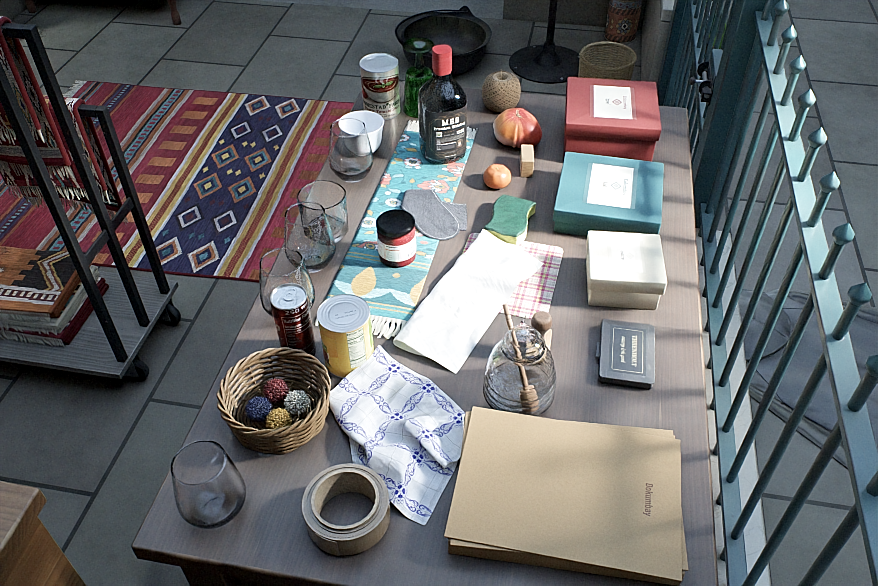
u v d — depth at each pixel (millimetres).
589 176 1434
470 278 1303
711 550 970
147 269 2511
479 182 1515
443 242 1390
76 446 2036
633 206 1371
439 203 1458
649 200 1383
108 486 1951
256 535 990
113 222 1937
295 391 1111
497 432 1055
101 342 2114
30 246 2596
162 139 3042
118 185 2832
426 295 1295
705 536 984
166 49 3575
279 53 3539
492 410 1081
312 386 1154
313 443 1088
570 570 952
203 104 3223
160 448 2030
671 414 1118
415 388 1148
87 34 3687
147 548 980
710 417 1507
